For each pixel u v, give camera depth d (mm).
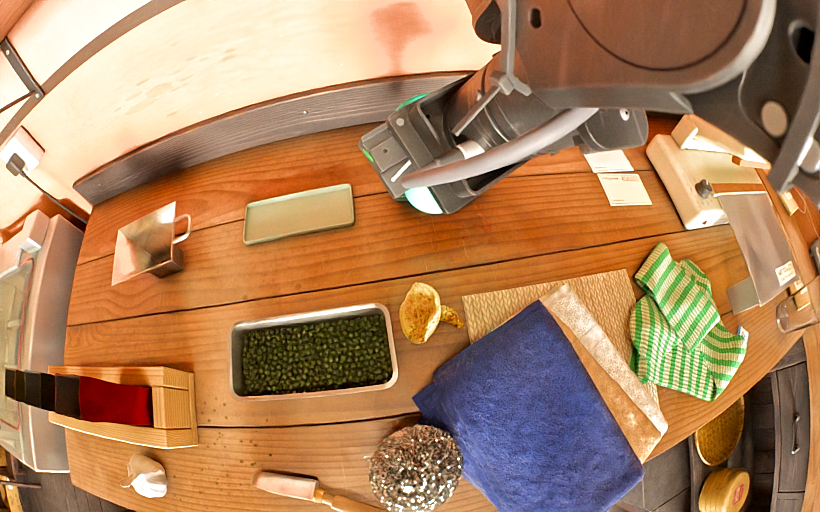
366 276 371
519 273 367
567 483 221
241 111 393
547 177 421
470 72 406
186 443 272
